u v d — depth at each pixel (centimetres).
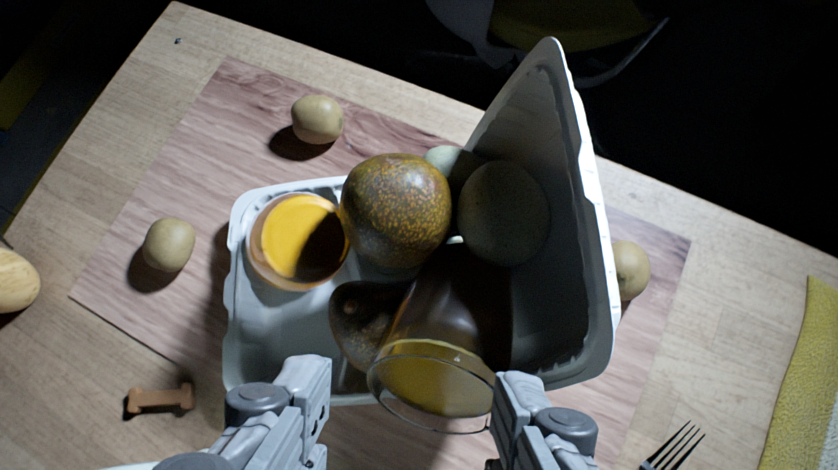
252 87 51.8
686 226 44.2
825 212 108.9
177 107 52.0
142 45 55.2
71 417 42.3
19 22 158.7
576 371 24.0
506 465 12.1
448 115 49.4
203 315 44.3
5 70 153.6
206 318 44.2
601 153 128.6
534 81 29.5
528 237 28.9
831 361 39.0
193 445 41.0
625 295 38.9
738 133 139.7
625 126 142.7
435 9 94.6
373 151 48.4
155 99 52.6
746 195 133.6
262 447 9.4
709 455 38.0
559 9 90.3
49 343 44.6
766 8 153.7
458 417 31.3
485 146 37.1
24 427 42.2
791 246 42.9
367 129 49.2
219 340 43.5
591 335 22.5
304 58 52.8
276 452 9.4
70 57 166.1
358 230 29.5
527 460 10.3
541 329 32.5
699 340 40.9
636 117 143.4
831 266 42.0
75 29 166.0
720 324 41.2
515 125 33.9
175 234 42.9
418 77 152.4
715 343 40.8
